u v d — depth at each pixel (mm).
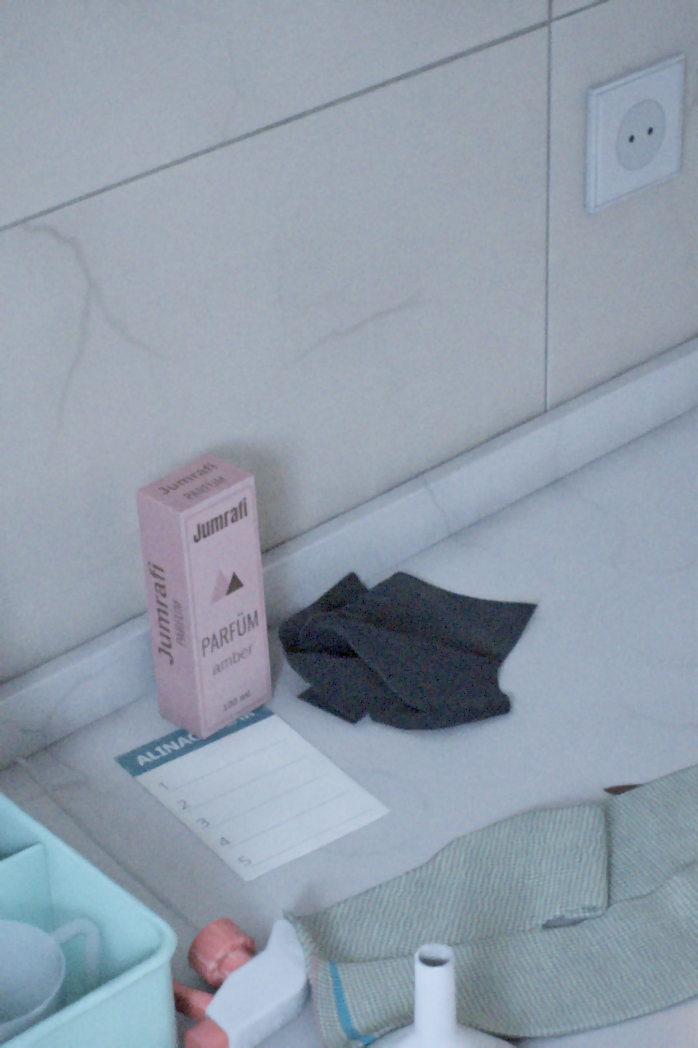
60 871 1343
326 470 1671
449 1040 1250
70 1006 1232
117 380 1512
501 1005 1355
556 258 1747
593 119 1705
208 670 1547
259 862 1466
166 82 1448
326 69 1529
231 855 1473
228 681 1564
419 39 1573
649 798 1499
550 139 1695
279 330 1589
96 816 1509
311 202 1564
